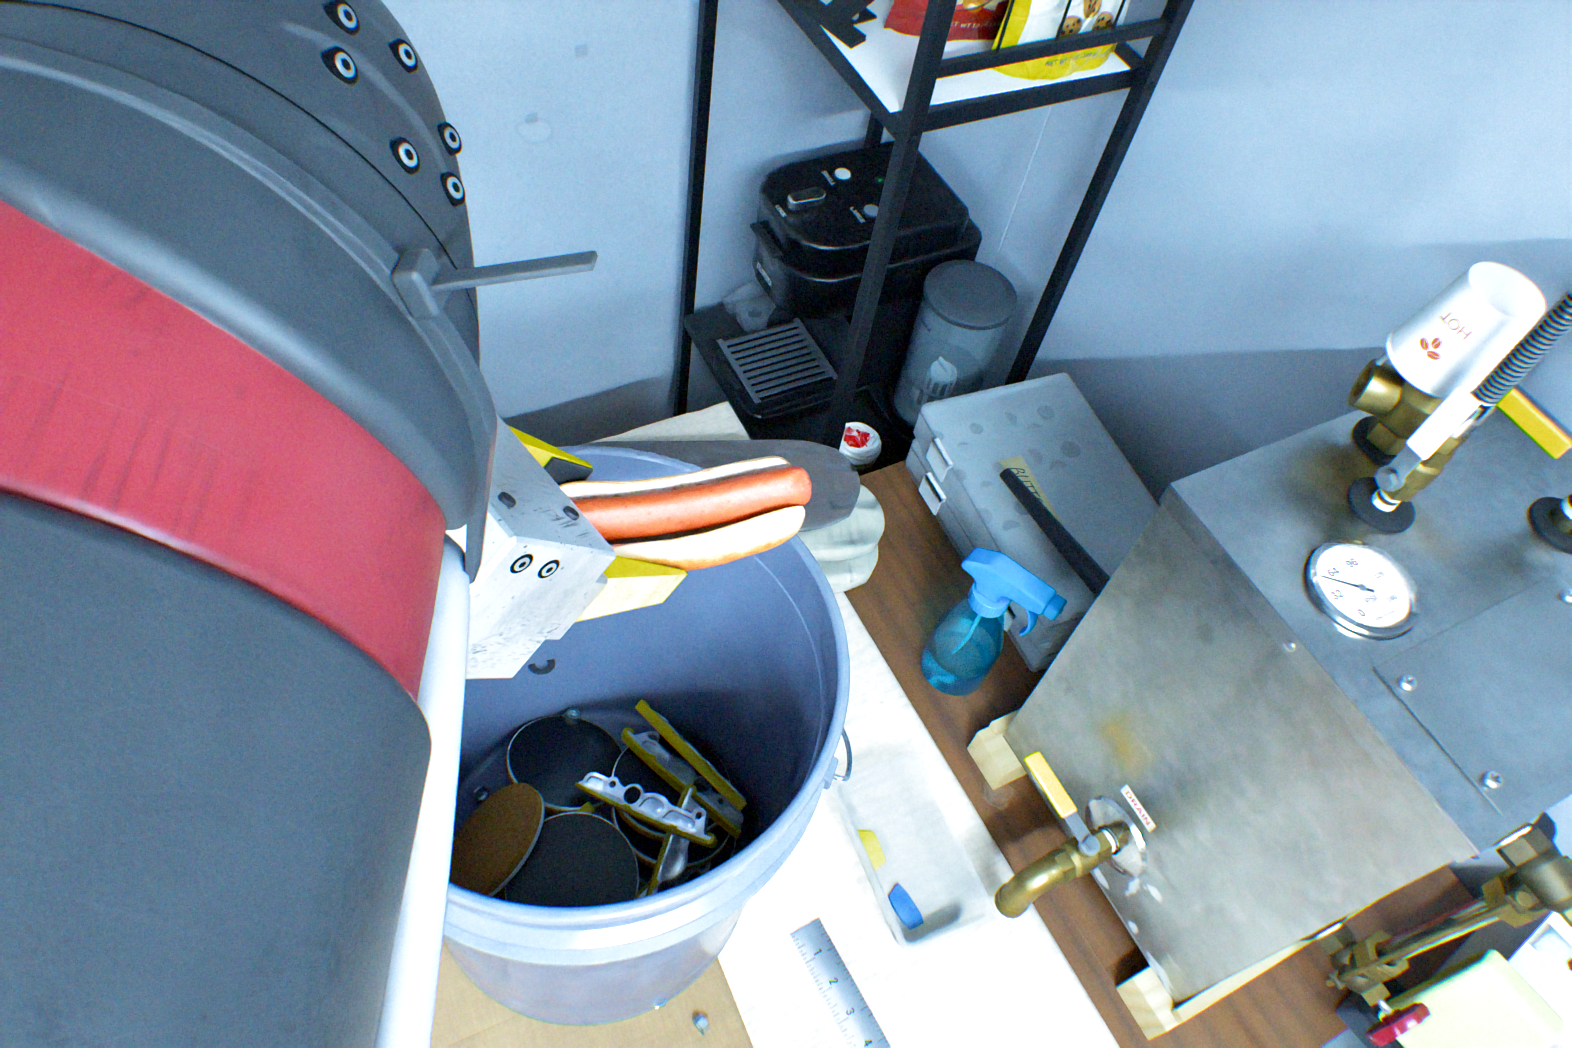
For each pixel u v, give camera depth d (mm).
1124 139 1033
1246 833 718
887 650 1061
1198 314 1091
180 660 95
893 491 1177
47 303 104
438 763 159
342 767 108
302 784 102
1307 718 637
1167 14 939
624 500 495
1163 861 814
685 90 1294
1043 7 900
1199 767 741
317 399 122
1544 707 610
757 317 1537
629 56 1223
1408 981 933
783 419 1408
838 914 900
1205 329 1089
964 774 994
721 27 1249
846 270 1218
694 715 930
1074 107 1156
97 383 103
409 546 133
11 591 88
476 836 851
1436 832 576
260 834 96
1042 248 1275
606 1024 826
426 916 151
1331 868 657
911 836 946
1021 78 950
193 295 112
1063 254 1157
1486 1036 803
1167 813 790
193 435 107
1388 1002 873
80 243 109
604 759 925
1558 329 555
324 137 137
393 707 118
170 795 90
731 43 1272
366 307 129
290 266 121
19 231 107
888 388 1446
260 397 115
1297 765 656
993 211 1337
